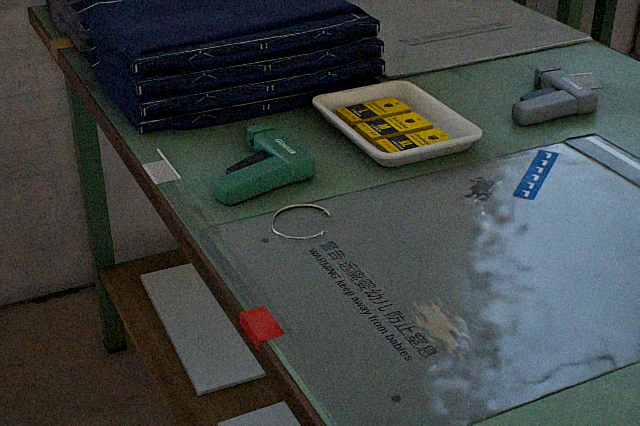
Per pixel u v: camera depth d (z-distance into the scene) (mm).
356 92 1247
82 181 1770
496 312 853
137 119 1183
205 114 1205
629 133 1189
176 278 1821
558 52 1445
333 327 833
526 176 1084
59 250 2122
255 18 1243
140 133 1179
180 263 1882
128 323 1707
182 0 1316
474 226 986
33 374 1916
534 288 886
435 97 1290
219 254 938
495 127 1204
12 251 2070
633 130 1197
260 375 1573
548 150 1145
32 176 2009
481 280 898
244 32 1207
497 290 883
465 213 1010
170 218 1016
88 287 2189
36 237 2080
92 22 1254
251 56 1183
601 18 2410
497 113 1243
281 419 1482
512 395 754
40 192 2034
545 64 1400
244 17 1245
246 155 1133
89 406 1832
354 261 927
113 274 1847
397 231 977
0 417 1804
